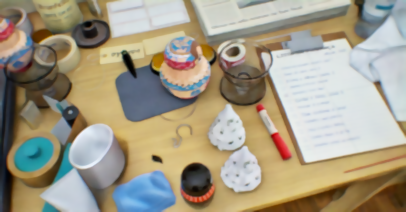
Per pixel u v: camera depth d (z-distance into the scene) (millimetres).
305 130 701
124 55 819
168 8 944
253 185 620
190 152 693
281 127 714
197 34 881
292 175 654
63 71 825
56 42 858
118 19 928
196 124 729
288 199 638
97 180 609
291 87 764
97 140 643
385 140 680
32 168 633
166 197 621
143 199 616
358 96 741
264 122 710
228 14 859
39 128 744
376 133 690
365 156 668
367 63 783
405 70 736
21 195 660
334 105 731
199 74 704
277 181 649
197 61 676
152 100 767
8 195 641
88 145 632
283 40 854
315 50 824
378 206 1346
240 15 854
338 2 863
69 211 542
